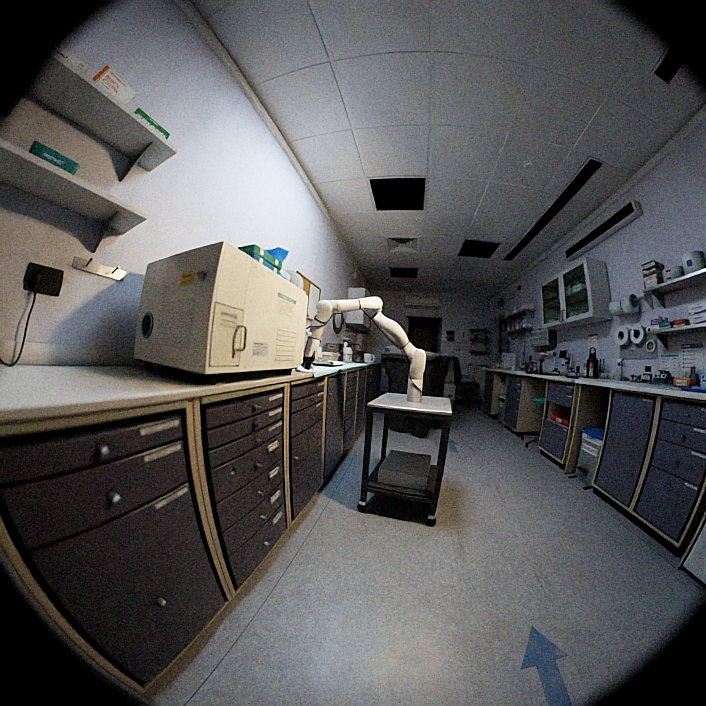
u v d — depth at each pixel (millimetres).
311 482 1179
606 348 1542
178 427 406
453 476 1681
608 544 508
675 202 487
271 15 344
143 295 587
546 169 1273
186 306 523
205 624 264
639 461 663
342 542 929
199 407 481
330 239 2747
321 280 2586
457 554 811
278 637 344
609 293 1461
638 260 1036
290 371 993
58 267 289
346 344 3598
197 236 884
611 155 782
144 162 464
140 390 343
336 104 1060
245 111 894
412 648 333
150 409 336
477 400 5111
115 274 511
